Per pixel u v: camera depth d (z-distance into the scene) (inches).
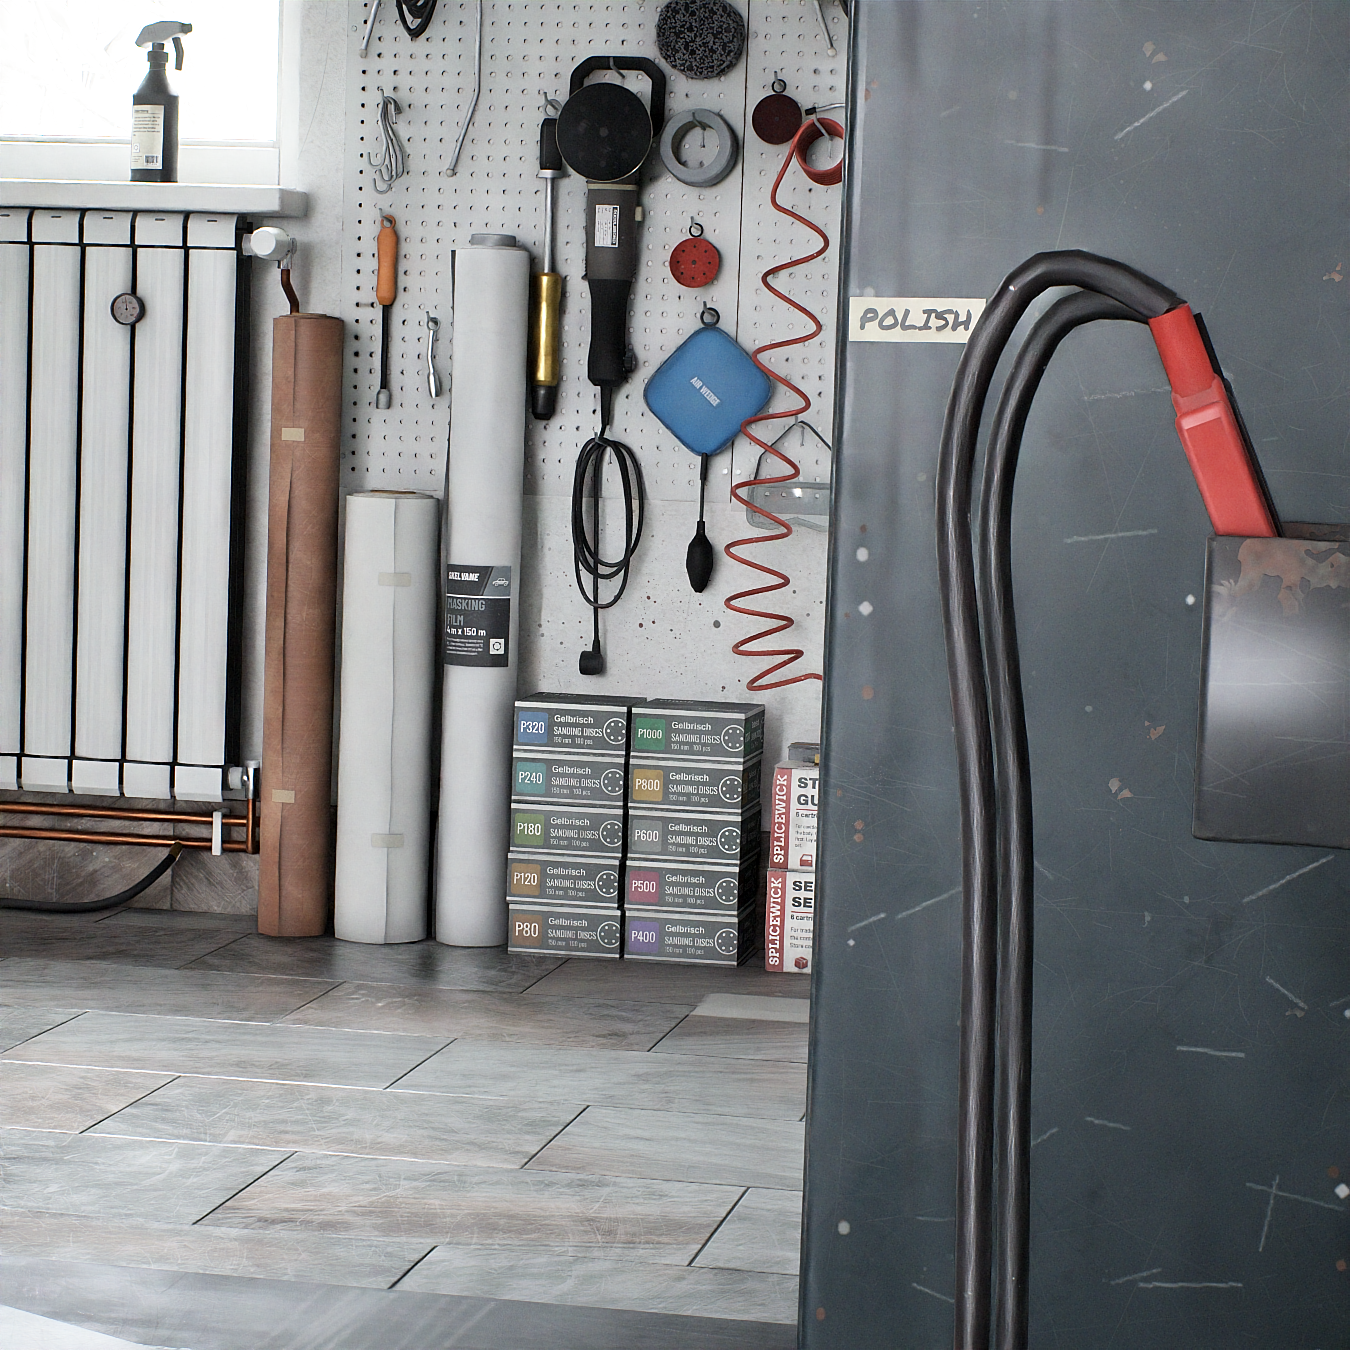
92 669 206.45
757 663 203.85
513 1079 164.33
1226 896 74.18
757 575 203.45
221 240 202.91
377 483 206.62
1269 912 74.03
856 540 75.13
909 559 74.94
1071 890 74.81
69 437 205.81
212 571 204.58
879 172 74.43
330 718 203.48
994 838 46.40
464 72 203.69
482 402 199.20
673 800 197.74
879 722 75.34
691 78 201.13
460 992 187.08
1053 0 73.44
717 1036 177.02
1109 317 50.67
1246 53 72.76
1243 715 45.36
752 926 203.44
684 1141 152.12
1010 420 51.22
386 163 205.02
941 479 46.43
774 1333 118.79
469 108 202.74
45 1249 129.69
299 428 200.59
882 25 74.18
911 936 75.56
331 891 209.58
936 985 75.54
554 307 202.17
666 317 202.48
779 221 200.77
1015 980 50.22
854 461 75.01
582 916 199.33
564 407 204.07
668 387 201.08
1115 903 74.65
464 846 201.41
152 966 191.81
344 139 205.40
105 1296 120.48
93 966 191.12
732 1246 133.84
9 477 206.59
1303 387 73.05
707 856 197.67
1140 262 73.51
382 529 199.70
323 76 206.20
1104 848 74.61
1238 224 73.06
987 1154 46.28
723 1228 136.65
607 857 198.63
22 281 205.67
